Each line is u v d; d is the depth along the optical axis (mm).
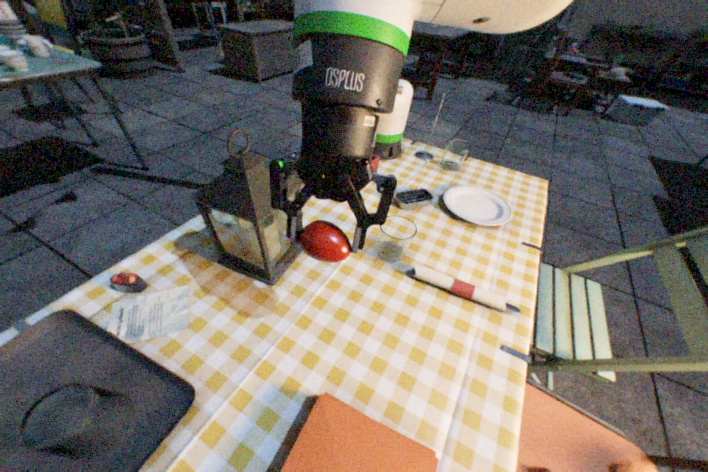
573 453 617
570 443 630
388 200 297
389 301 548
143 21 3404
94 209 1676
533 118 3502
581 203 2159
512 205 824
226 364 439
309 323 500
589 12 5242
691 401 1140
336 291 555
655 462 617
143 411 384
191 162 2136
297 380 430
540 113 3666
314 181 291
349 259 619
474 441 392
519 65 4645
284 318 504
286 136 2586
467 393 436
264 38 3406
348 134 254
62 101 2747
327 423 364
